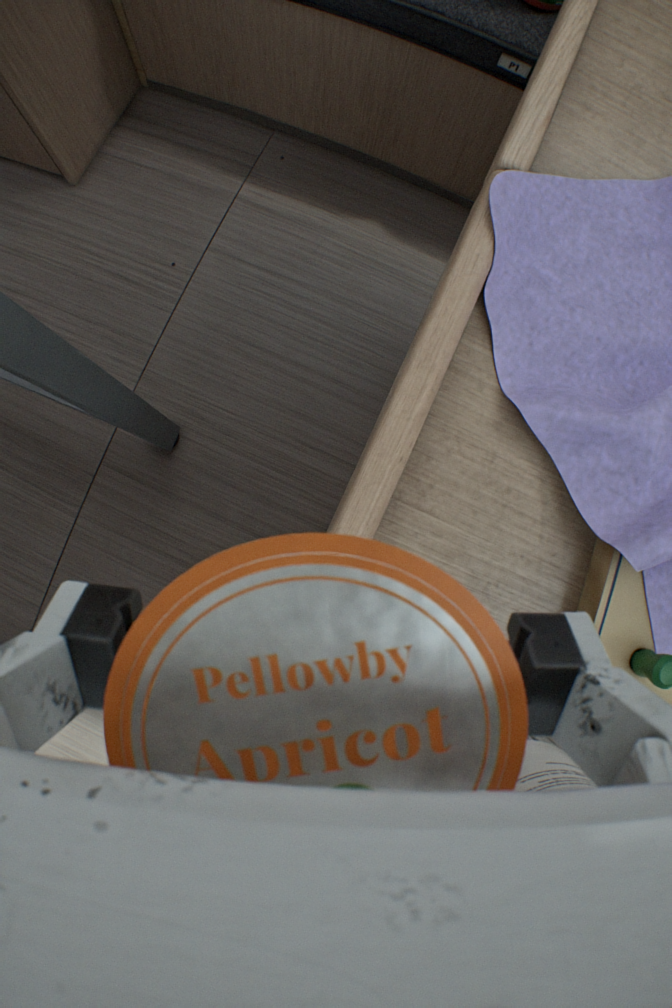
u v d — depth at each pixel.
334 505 1.039
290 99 0.945
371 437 0.314
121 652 0.094
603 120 0.333
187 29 0.832
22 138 0.889
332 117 0.956
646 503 0.299
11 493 1.015
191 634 0.094
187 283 1.040
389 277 1.055
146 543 1.023
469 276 0.303
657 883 0.056
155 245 1.039
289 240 1.049
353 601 0.095
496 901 0.055
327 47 0.780
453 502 0.321
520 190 0.306
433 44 0.685
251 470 1.035
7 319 0.388
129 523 1.023
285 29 0.768
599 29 0.337
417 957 0.050
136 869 0.056
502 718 0.097
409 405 0.299
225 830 0.062
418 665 0.096
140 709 0.095
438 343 0.301
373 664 0.095
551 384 0.322
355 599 0.095
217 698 0.095
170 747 0.095
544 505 0.323
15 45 0.675
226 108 1.034
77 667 0.103
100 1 0.778
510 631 0.115
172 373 1.034
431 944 0.051
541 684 0.102
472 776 0.097
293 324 1.045
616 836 0.061
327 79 0.857
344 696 0.096
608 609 0.299
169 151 1.045
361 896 0.056
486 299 0.319
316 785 0.096
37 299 1.026
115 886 0.054
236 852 0.059
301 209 1.052
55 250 1.030
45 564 1.014
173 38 0.866
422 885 0.057
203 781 0.068
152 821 0.062
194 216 1.043
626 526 0.295
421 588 0.095
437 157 0.954
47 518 1.017
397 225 1.059
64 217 1.033
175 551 1.025
